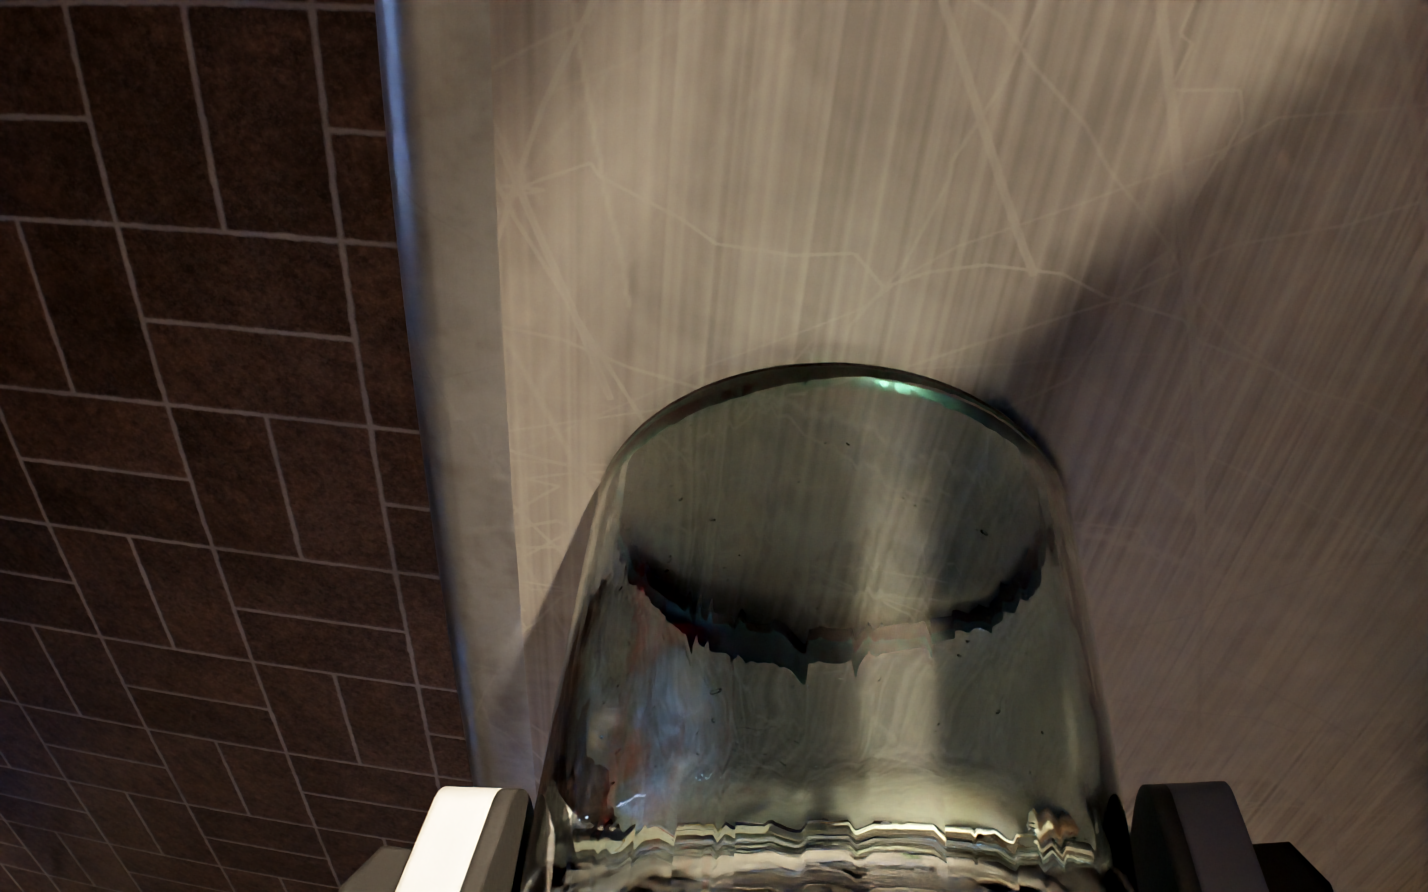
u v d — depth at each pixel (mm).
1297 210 95
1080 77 89
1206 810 88
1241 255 99
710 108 94
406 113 96
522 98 94
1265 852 89
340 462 1453
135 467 1490
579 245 104
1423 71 85
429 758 1934
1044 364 110
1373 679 140
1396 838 168
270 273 1252
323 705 1850
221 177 1167
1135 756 154
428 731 1874
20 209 1205
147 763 2060
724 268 105
